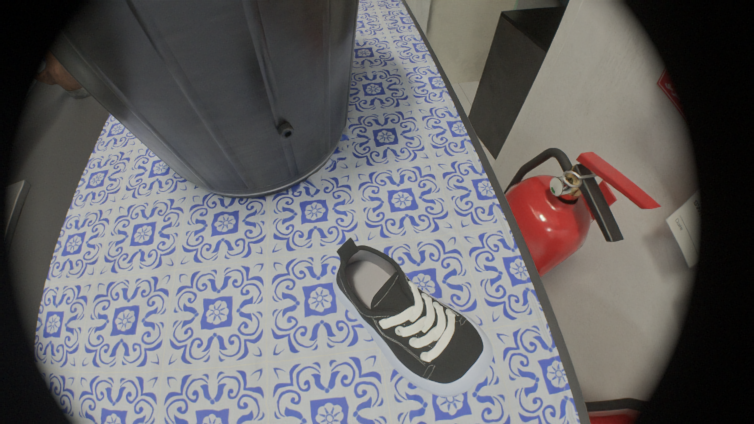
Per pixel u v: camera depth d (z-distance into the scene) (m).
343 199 0.342
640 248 0.391
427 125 0.396
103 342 0.270
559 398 0.230
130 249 0.322
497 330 0.263
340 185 0.353
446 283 0.287
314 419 0.234
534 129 0.600
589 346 0.519
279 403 0.241
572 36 0.444
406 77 0.451
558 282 0.597
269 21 0.172
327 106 0.276
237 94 0.205
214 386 0.249
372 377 0.249
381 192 0.345
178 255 0.316
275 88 0.216
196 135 0.231
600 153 0.443
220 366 0.258
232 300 0.288
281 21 0.177
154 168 0.382
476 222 0.319
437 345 0.218
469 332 0.234
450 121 0.398
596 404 0.372
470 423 0.227
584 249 0.512
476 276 0.289
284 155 0.286
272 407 0.240
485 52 1.663
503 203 0.331
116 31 0.142
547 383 0.237
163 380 0.252
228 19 0.158
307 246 0.314
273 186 0.327
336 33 0.223
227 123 0.225
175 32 0.152
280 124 0.248
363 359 0.257
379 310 0.222
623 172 0.405
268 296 0.289
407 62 0.471
